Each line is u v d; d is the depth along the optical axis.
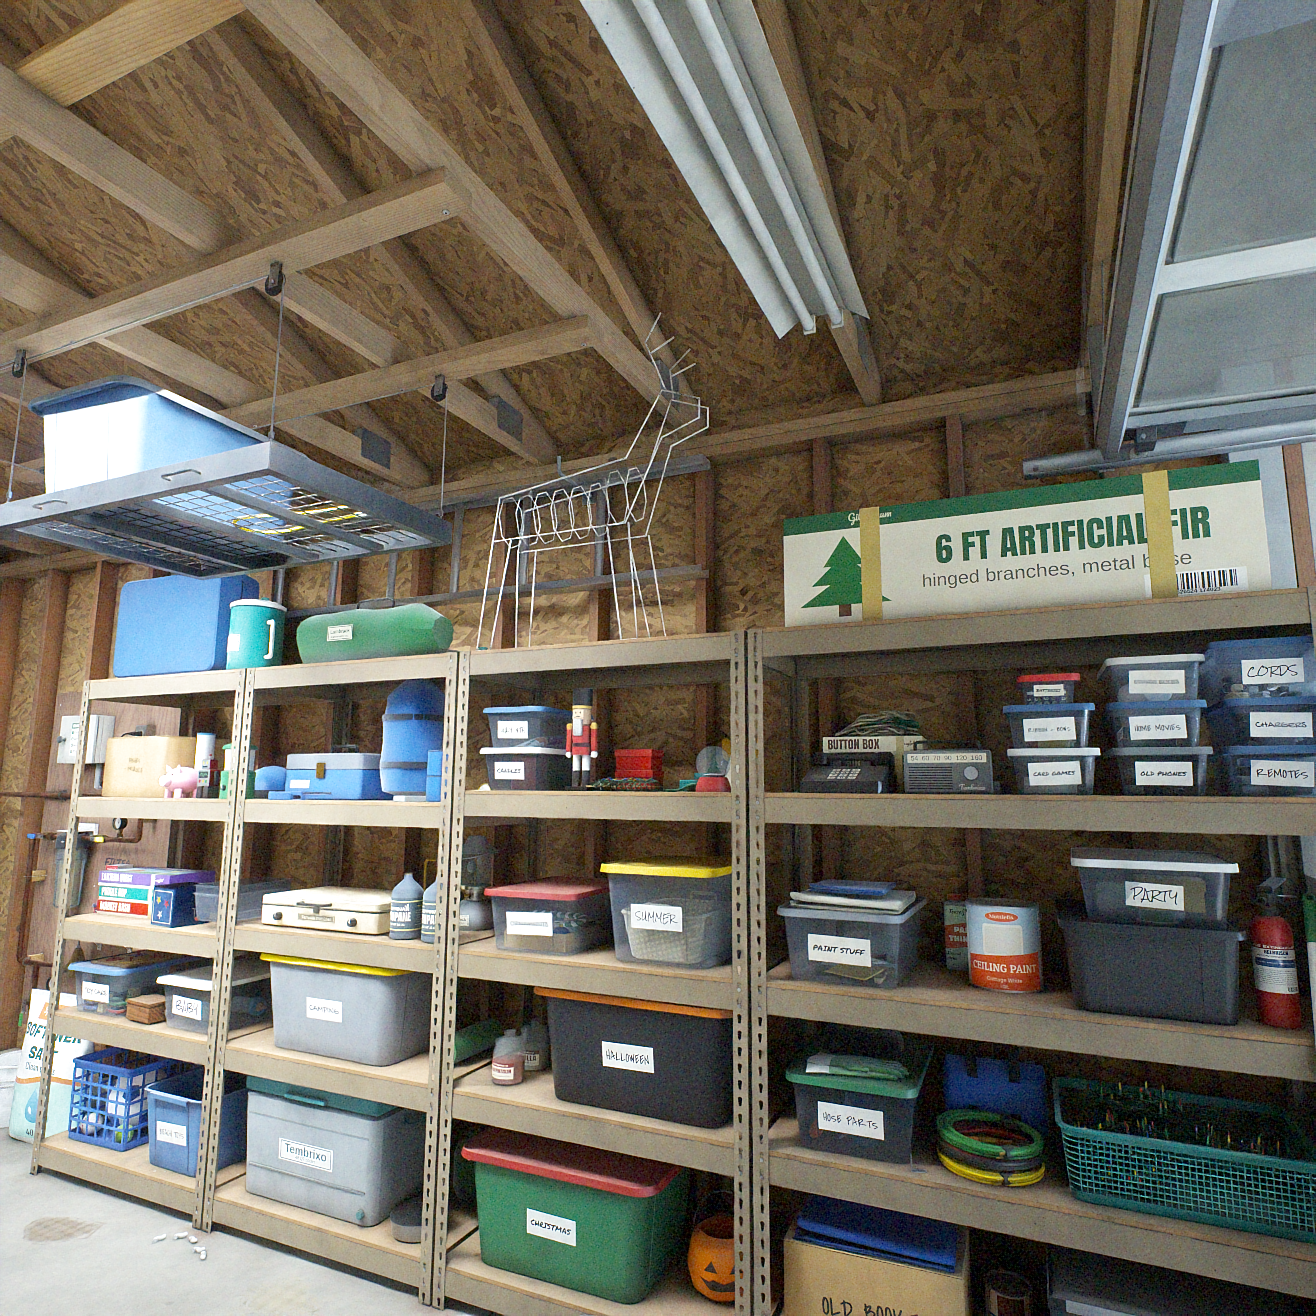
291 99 2.104
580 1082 2.250
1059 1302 1.724
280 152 2.260
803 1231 2.009
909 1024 1.880
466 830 3.142
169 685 3.108
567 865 2.941
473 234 2.408
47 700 4.295
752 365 2.705
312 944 2.645
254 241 1.827
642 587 2.969
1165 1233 1.634
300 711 3.589
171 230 1.812
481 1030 2.670
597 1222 2.162
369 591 3.517
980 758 1.979
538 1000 2.916
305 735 3.557
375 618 2.773
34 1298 2.314
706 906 2.513
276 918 2.755
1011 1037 1.792
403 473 3.303
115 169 1.678
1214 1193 1.765
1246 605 1.721
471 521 3.338
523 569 2.961
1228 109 1.846
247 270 1.888
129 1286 2.373
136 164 1.719
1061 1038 1.753
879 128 1.986
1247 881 2.118
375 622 2.761
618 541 3.037
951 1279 1.833
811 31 1.823
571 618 3.076
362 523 3.400
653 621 2.932
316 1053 2.644
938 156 2.026
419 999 2.657
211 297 1.993
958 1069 2.106
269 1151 2.669
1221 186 1.996
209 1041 2.771
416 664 2.625
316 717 3.545
